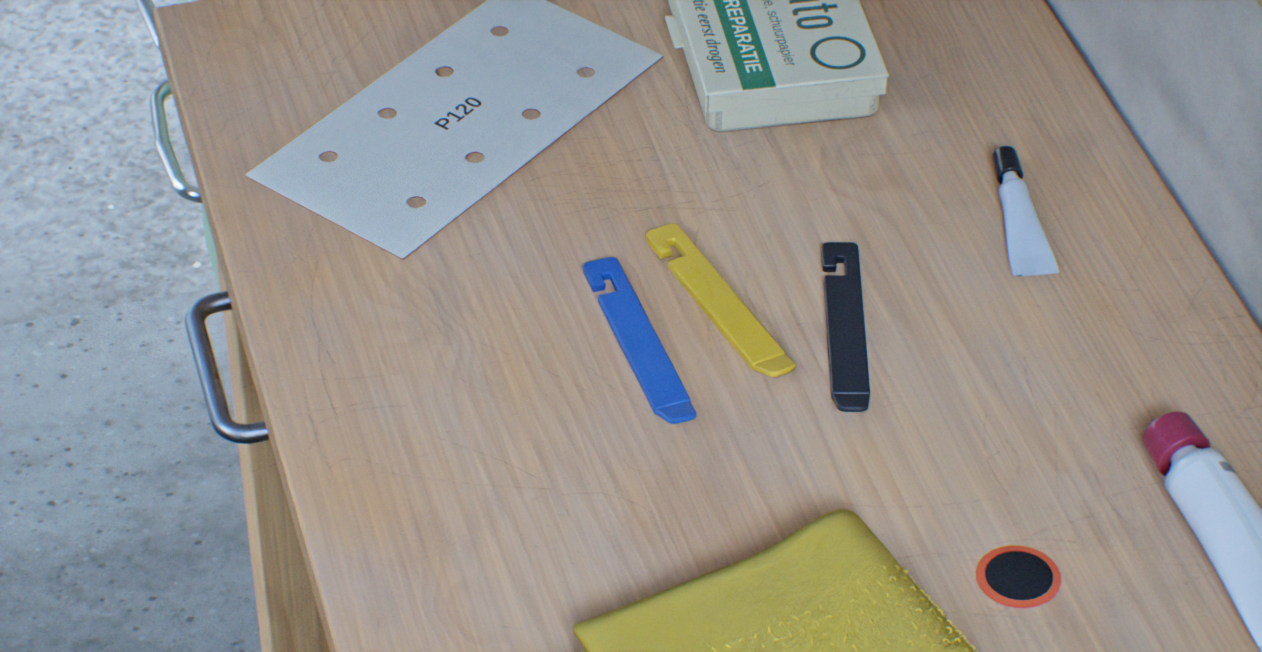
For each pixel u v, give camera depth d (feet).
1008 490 3.984
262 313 4.240
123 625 7.785
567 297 4.266
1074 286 4.286
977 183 4.456
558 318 4.233
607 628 3.701
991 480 3.997
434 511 3.953
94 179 9.126
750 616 3.717
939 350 4.186
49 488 8.152
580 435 4.059
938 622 3.712
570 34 4.719
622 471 4.009
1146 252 4.341
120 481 8.173
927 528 3.932
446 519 3.942
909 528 3.932
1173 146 4.431
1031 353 4.181
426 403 4.105
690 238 4.362
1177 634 3.795
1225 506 3.861
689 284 4.265
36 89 9.454
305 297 4.265
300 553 5.396
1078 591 3.850
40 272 8.809
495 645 3.780
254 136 4.535
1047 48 4.701
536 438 4.055
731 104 4.495
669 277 4.299
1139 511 3.955
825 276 4.279
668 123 4.560
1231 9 4.148
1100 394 4.120
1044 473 4.007
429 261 4.323
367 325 4.222
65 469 8.206
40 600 7.849
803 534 3.807
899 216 4.399
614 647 3.677
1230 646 3.781
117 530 8.036
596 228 4.378
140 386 8.451
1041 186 4.451
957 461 4.024
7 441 8.287
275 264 4.318
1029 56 4.686
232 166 4.482
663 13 4.767
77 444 8.278
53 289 8.754
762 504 3.964
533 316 4.237
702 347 4.189
